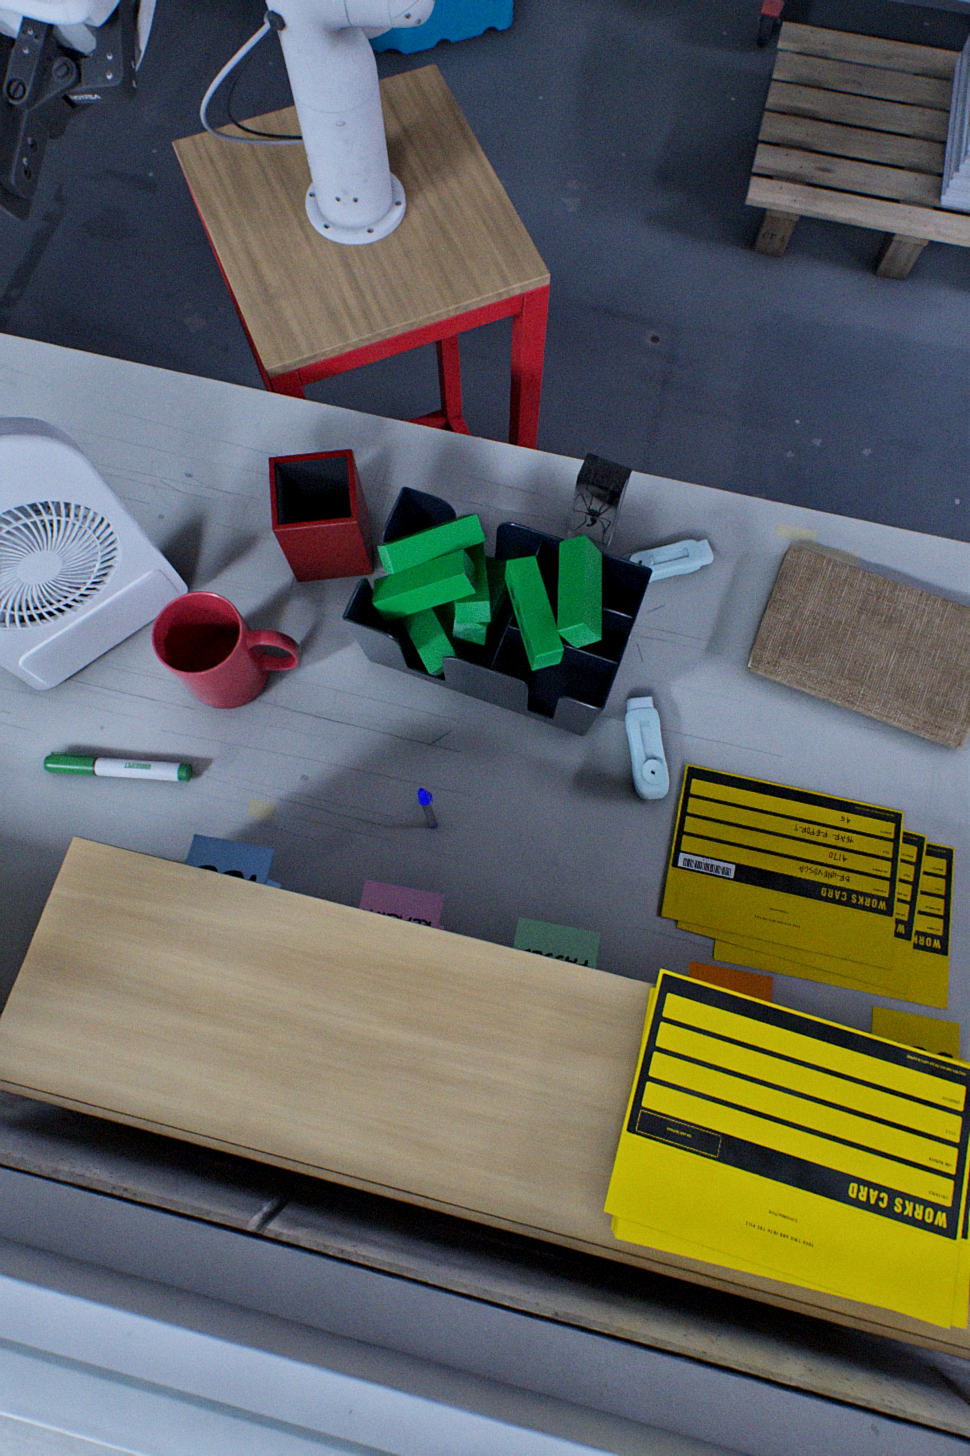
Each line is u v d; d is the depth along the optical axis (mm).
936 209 2159
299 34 838
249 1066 555
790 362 2017
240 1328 461
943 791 808
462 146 1105
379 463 910
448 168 1093
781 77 2114
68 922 581
